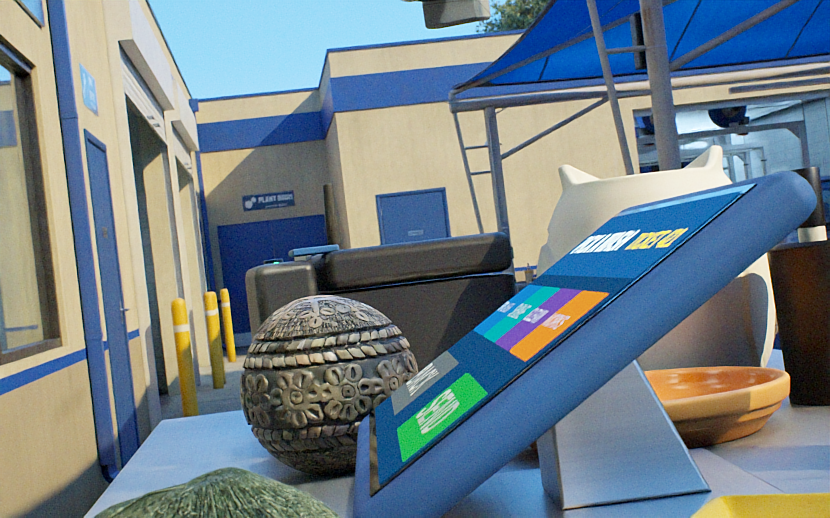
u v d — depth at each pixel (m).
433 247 0.926
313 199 23.406
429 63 19.756
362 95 19.608
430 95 19.719
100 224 8.538
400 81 19.676
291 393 0.703
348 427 0.705
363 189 19.597
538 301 0.566
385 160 19.644
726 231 0.423
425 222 19.686
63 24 7.270
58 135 7.168
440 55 19.777
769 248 0.426
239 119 23.277
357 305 0.738
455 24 0.761
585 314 0.442
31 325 6.663
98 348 7.243
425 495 0.416
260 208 23.297
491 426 0.418
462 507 0.554
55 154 6.986
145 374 10.098
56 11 7.268
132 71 11.233
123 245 9.713
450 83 19.757
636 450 0.525
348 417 0.704
